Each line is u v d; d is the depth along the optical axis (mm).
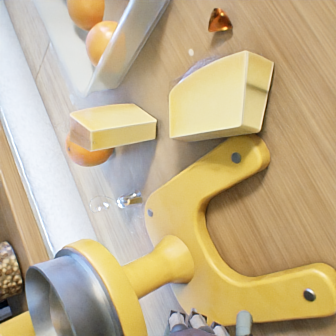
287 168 301
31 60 713
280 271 322
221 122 288
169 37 383
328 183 274
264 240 336
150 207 442
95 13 460
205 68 303
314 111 272
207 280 382
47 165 652
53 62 631
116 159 525
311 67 266
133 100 460
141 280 358
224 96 284
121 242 565
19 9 712
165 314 503
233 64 275
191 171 367
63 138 665
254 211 338
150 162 458
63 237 605
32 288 265
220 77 288
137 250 530
